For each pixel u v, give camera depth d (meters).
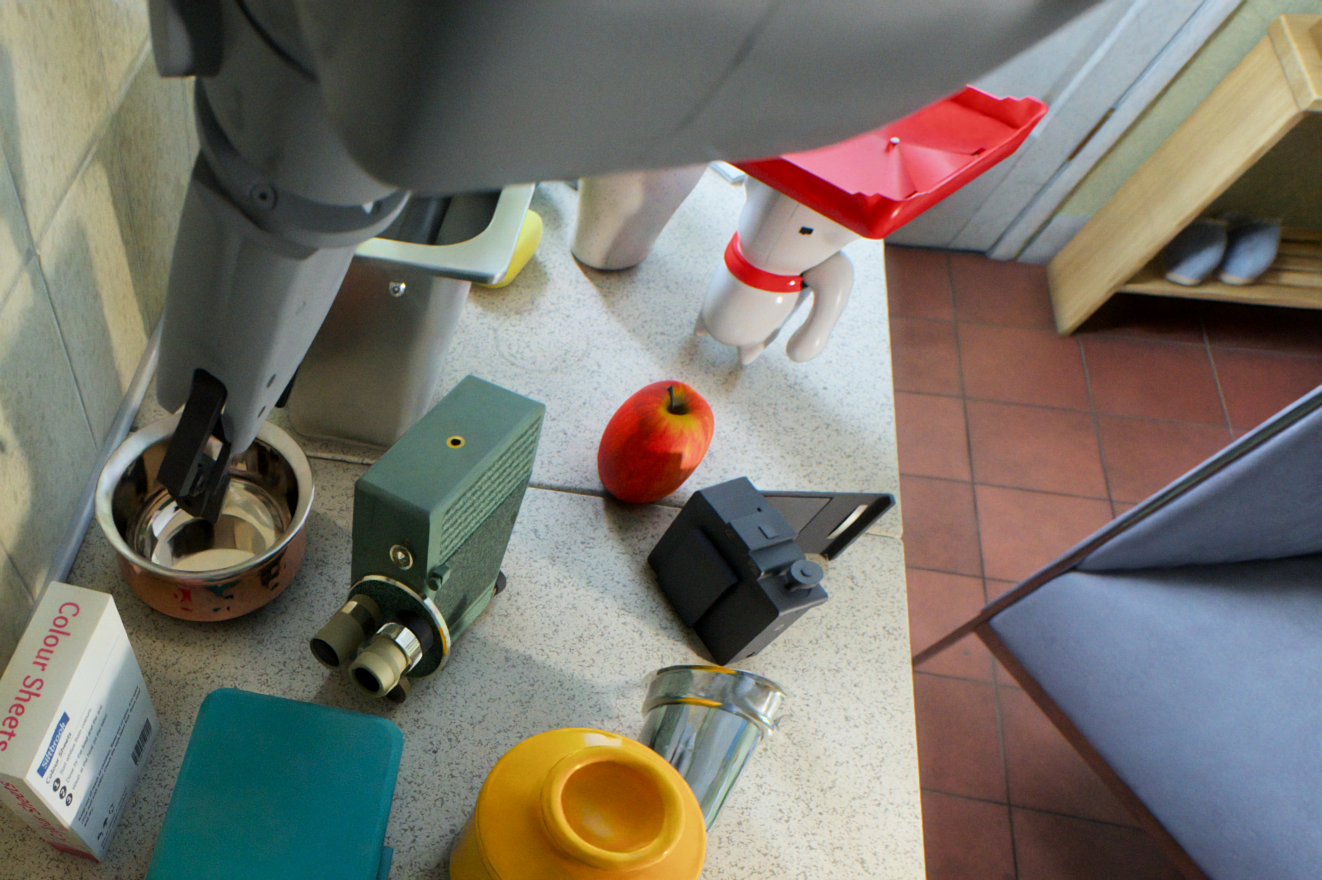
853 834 0.392
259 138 0.177
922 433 1.617
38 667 0.309
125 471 0.442
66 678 0.306
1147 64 1.461
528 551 0.473
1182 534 0.884
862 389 0.505
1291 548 0.889
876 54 0.106
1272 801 0.867
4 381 0.381
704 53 0.098
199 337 0.236
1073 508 1.519
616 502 0.483
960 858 1.272
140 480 0.461
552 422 0.512
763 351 0.524
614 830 0.300
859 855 0.387
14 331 0.380
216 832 0.336
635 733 0.422
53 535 0.472
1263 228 1.518
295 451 0.431
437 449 0.322
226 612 0.439
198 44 0.165
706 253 0.565
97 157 0.421
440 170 0.108
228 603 0.434
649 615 0.450
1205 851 0.935
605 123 0.105
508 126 0.100
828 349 0.520
